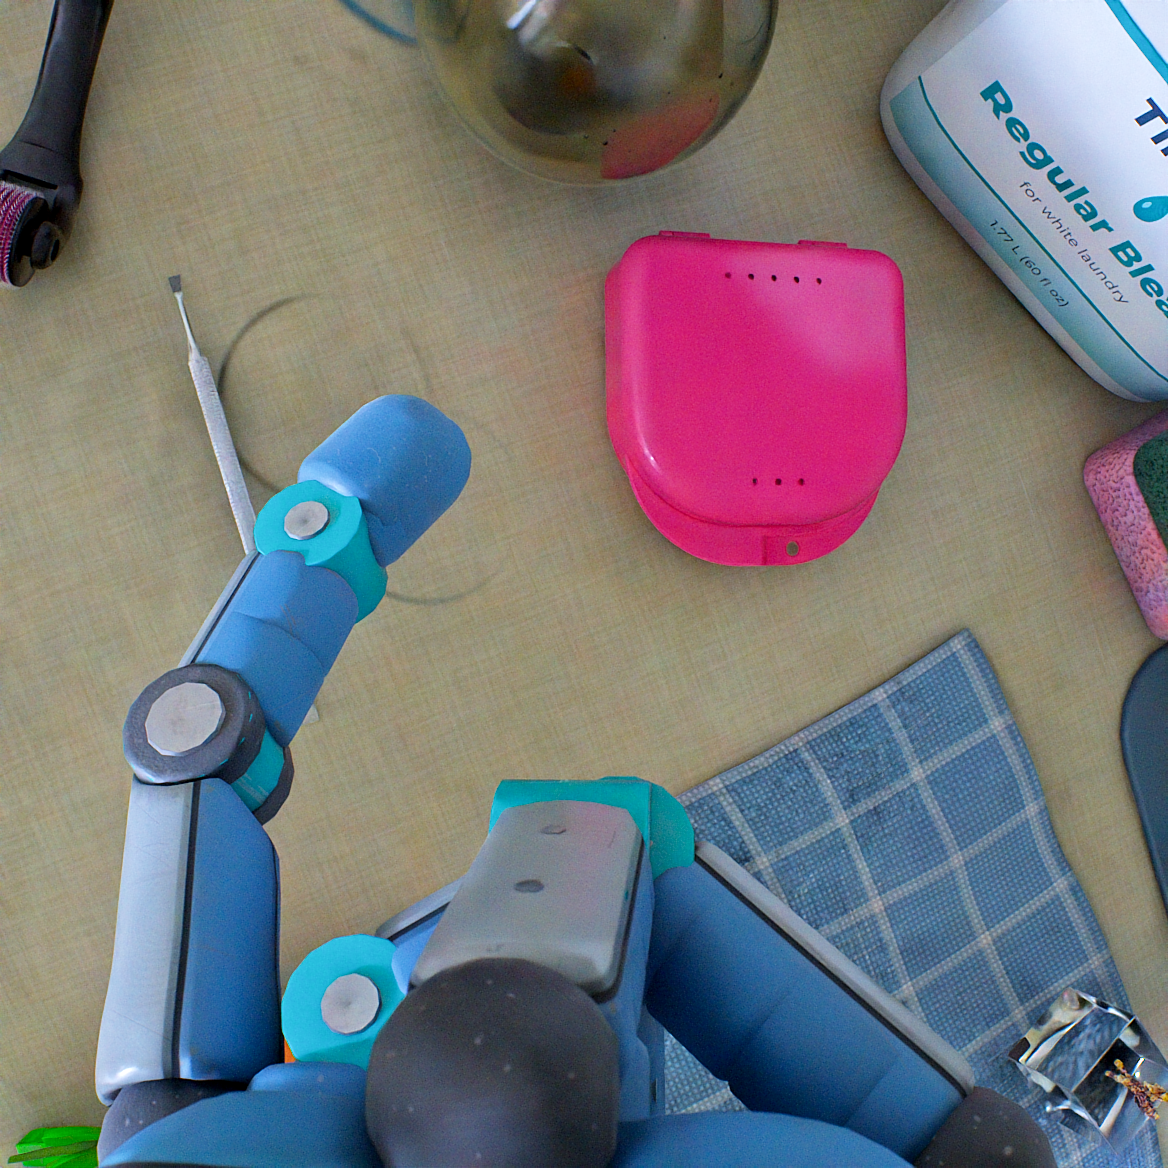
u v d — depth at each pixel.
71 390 0.282
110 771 0.282
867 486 0.300
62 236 0.267
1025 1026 0.338
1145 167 0.258
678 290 0.288
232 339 0.291
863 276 0.300
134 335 0.285
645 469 0.291
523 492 0.307
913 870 0.328
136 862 0.112
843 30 0.331
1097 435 0.348
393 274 0.300
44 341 0.280
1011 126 0.281
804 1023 0.096
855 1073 0.093
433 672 0.301
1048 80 0.260
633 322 0.287
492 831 0.098
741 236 0.322
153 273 0.286
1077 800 0.344
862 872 0.326
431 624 0.301
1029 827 0.336
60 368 0.281
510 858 0.090
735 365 0.291
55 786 0.279
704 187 0.320
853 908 0.325
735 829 0.317
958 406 0.337
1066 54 0.250
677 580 0.316
